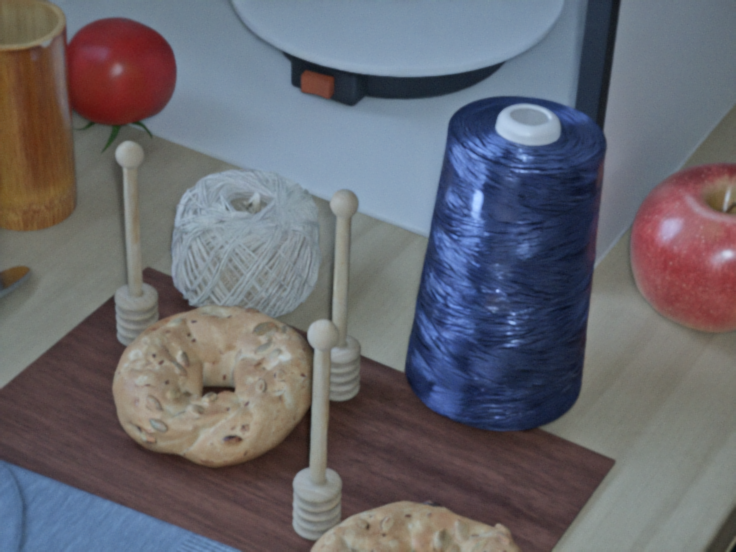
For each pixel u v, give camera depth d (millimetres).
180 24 1088
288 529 748
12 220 912
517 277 748
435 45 993
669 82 908
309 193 866
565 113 767
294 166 966
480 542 709
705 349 858
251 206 866
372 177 960
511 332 762
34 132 882
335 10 1022
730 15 965
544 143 741
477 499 766
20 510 746
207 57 1057
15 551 727
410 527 718
